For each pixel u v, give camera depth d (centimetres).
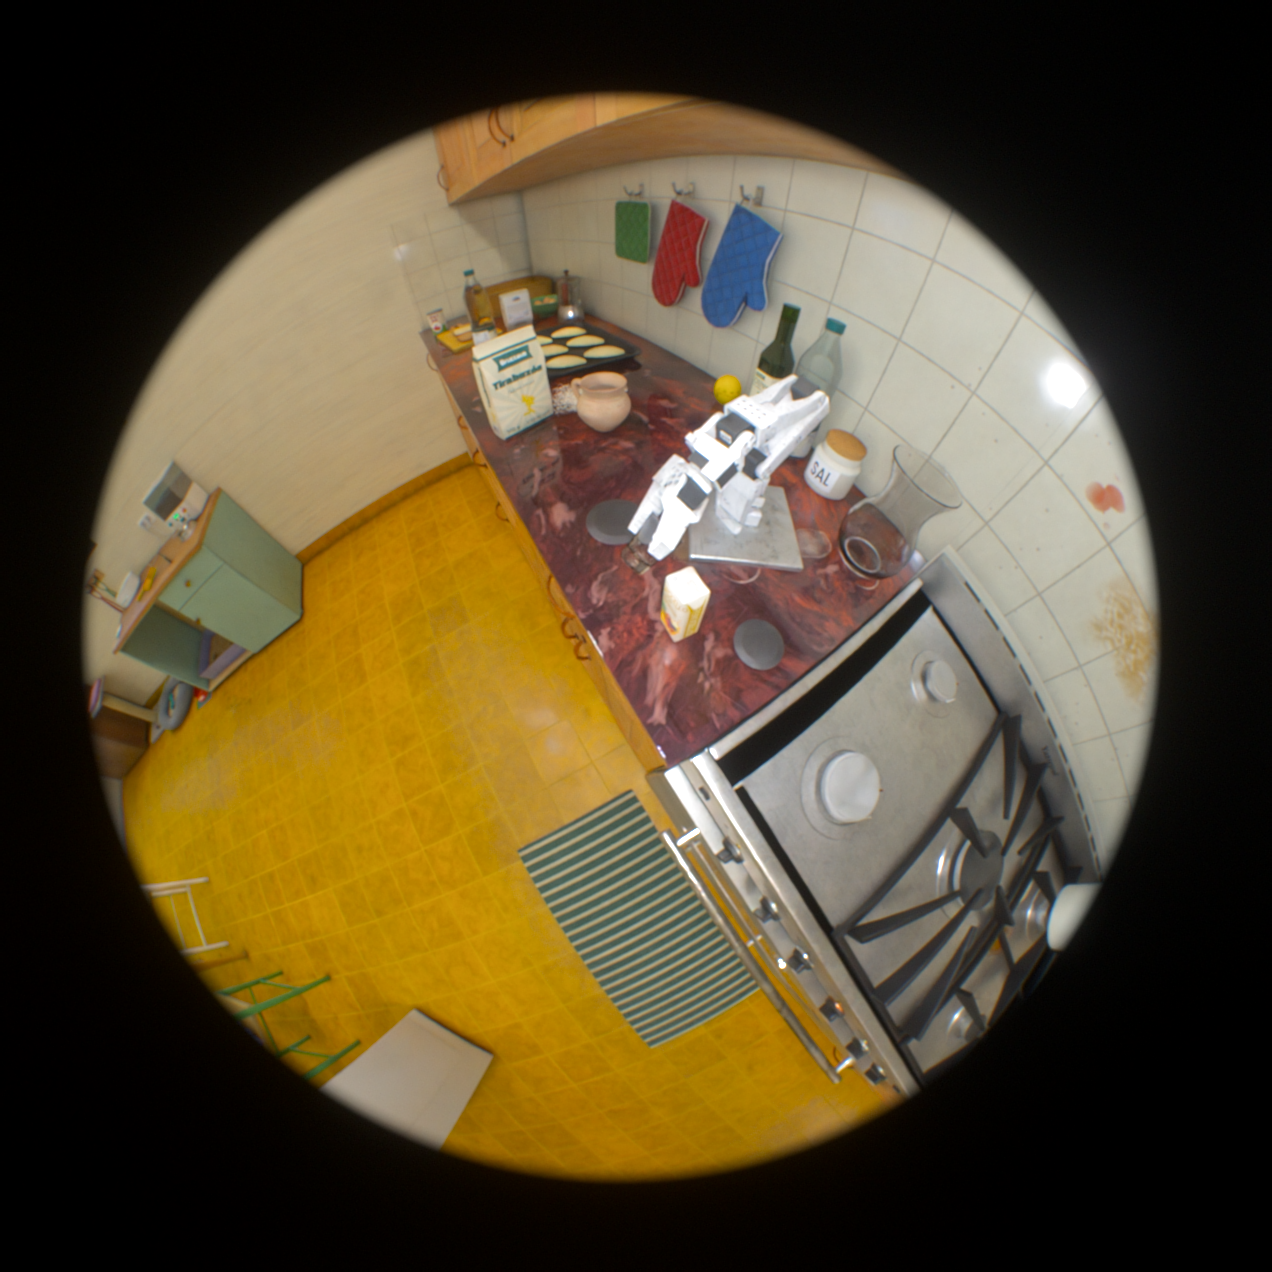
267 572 126.8
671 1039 76.1
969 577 42.8
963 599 41.3
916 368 32.9
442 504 178.7
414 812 113.7
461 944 92.7
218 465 88.2
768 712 40.3
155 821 88.0
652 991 86.0
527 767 122.1
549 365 75.4
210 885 82.2
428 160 42.1
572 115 15.0
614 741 125.9
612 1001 84.4
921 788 36.0
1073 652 26.0
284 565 144.6
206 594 94.3
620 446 60.8
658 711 40.8
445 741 125.7
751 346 58.6
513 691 134.1
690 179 34.4
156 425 48.7
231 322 48.7
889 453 46.7
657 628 45.2
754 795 37.7
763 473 38.2
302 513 144.1
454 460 183.7
